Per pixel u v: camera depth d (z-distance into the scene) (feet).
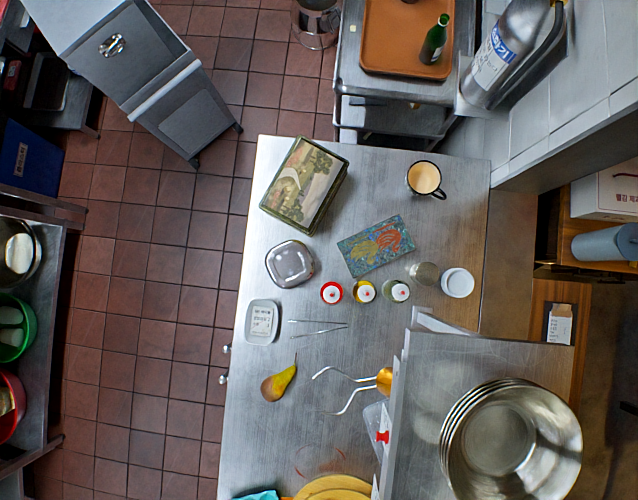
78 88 6.118
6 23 4.053
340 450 3.510
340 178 3.382
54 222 5.746
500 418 1.789
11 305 5.837
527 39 2.363
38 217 5.372
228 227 6.623
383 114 5.089
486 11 3.516
